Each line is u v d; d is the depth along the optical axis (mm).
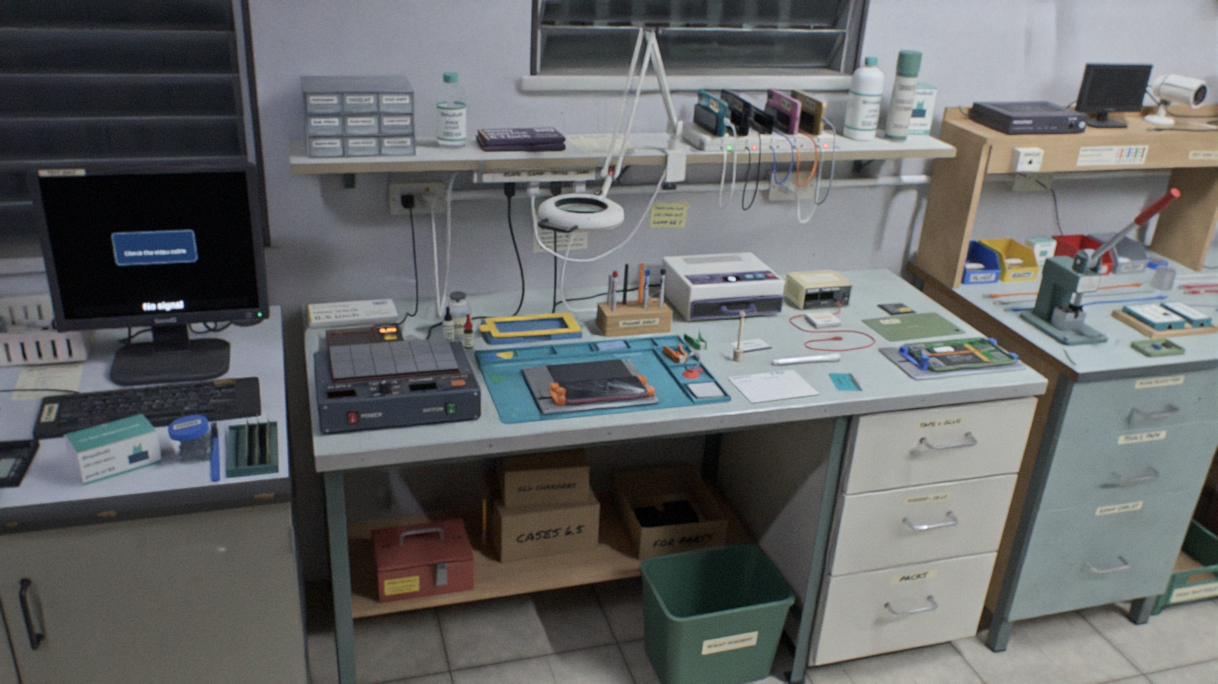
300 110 2118
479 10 2137
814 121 2297
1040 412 2292
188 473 1662
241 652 1804
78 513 1578
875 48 2441
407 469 2557
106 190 1816
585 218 1830
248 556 1726
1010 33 2532
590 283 2486
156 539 1662
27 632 1630
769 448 2476
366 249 2285
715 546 2523
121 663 1742
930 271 2638
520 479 2394
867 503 2169
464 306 2158
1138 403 2266
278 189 2173
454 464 2591
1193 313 2407
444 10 2117
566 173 2152
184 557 1691
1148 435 2320
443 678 2335
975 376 2157
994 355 2217
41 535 1601
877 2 2392
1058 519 2353
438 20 2122
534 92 2245
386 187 2239
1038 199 2776
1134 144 2515
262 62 2057
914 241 2715
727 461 2733
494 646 2438
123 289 1898
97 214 1829
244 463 1682
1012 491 2285
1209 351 2296
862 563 2243
